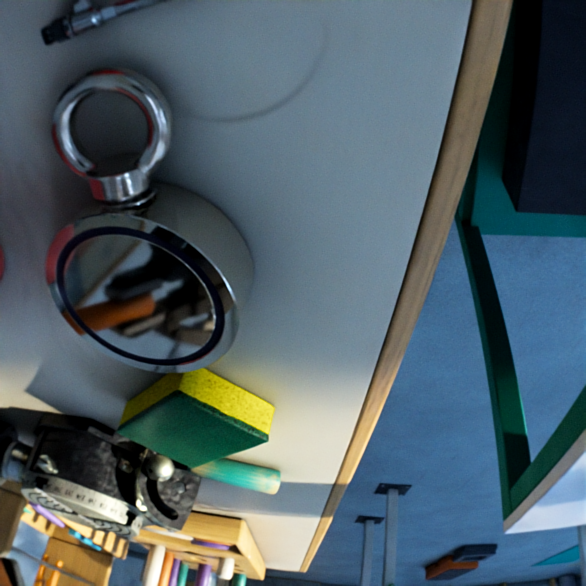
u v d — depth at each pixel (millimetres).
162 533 443
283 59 117
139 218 132
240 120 133
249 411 238
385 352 208
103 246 141
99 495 279
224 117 133
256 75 122
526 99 532
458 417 1679
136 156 131
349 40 111
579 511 381
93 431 298
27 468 289
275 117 131
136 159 131
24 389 289
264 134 136
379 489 2293
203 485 374
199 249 138
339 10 105
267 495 372
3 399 312
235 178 149
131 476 303
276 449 297
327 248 167
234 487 366
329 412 252
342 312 191
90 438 300
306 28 110
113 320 164
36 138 141
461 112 123
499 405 527
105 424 307
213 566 569
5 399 311
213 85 125
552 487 327
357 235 161
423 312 1275
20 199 162
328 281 179
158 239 138
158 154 129
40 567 512
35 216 169
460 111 123
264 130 135
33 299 210
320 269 175
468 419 1685
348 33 110
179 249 138
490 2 96
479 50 108
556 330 1269
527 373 1438
